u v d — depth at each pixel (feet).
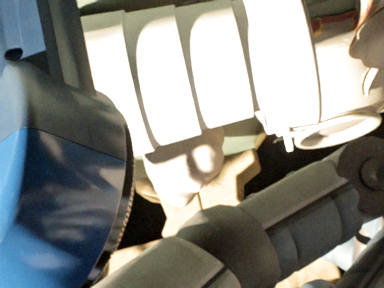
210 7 1.020
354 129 1.469
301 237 0.401
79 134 0.606
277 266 0.395
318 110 1.000
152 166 1.613
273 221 0.399
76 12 0.674
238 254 0.385
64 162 0.590
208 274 0.371
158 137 1.047
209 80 0.996
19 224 0.576
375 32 1.077
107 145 0.621
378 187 0.416
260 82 1.006
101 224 0.611
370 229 0.509
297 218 0.401
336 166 0.417
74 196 0.595
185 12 1.023
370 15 0.909
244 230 0.389
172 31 0.996
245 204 0.405
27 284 0.612
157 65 0.988
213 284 0.368
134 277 0.371
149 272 0.371
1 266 0.590
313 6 1.242
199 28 0.998
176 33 0.994
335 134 1.486
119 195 0.618
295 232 0.399
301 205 0.404
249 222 0.394
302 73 0.957
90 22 1.028
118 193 0.617
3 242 0.577
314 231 0.403
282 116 0.999
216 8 1.015
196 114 1.020
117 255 2.321
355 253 0.583
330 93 1.314
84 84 0.654
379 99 1.360
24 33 0.647
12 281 0.606
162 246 0.389
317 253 0.412
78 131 0.607
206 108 1.019
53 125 0.593
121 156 0.626
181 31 1.000
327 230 0.407
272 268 0.392
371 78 1.296
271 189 0.410
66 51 0.653
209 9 1.017
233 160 2.290
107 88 0.988
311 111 0.999
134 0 1.090
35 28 0.645
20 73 0.621
